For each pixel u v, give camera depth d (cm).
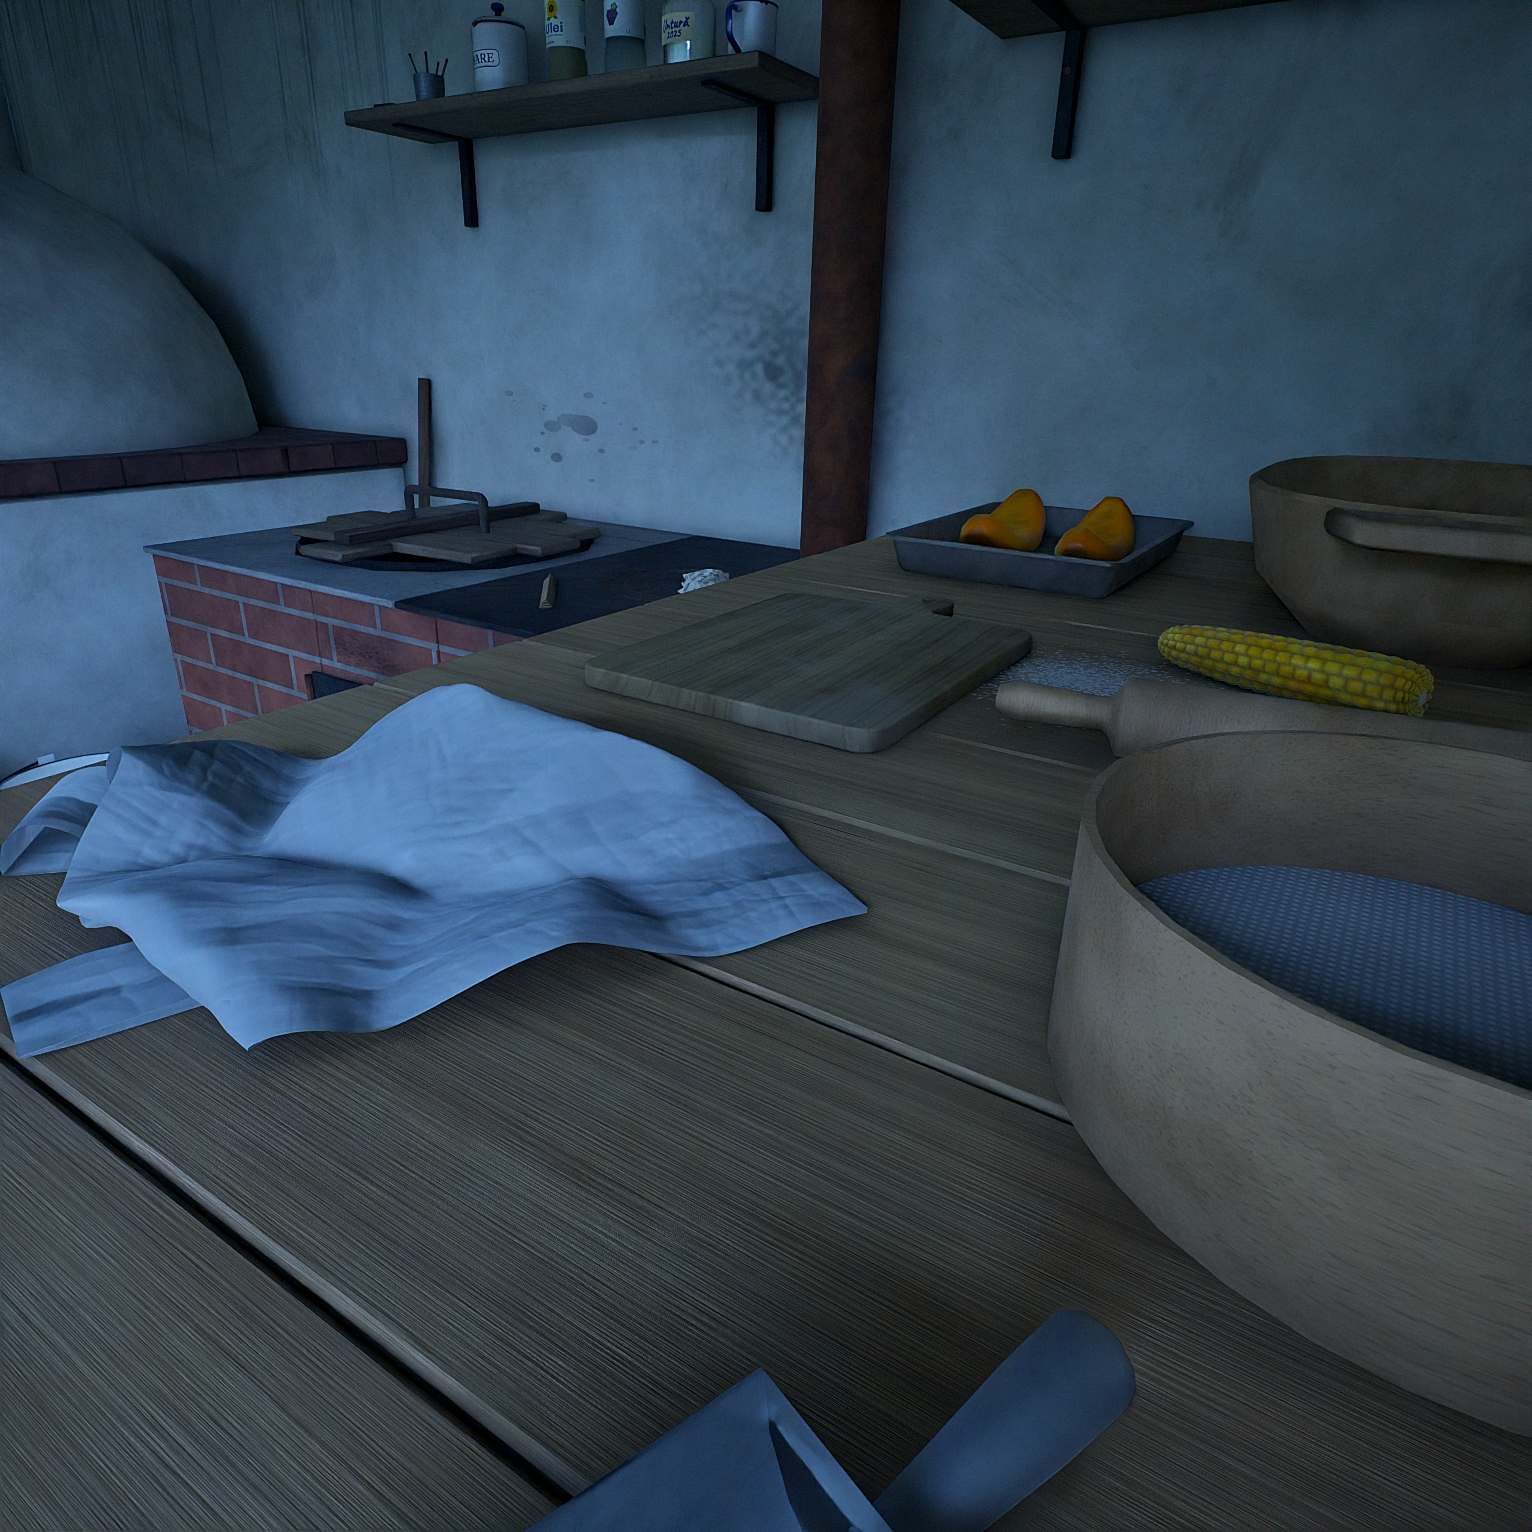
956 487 179.8
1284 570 90.0
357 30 221.2
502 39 186.7
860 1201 31.2
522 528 197.5
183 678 195.5
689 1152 33.0
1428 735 58.2
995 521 124.3
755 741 67.8
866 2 148.7
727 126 182.1
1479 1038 34.9
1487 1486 23.7
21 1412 24.5
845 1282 28.5
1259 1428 24.9
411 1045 37.6
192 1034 37.9
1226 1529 22.7
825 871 51.1
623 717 71.6
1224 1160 28.0
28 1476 23.1
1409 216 134.5
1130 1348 26.8
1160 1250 29.8
